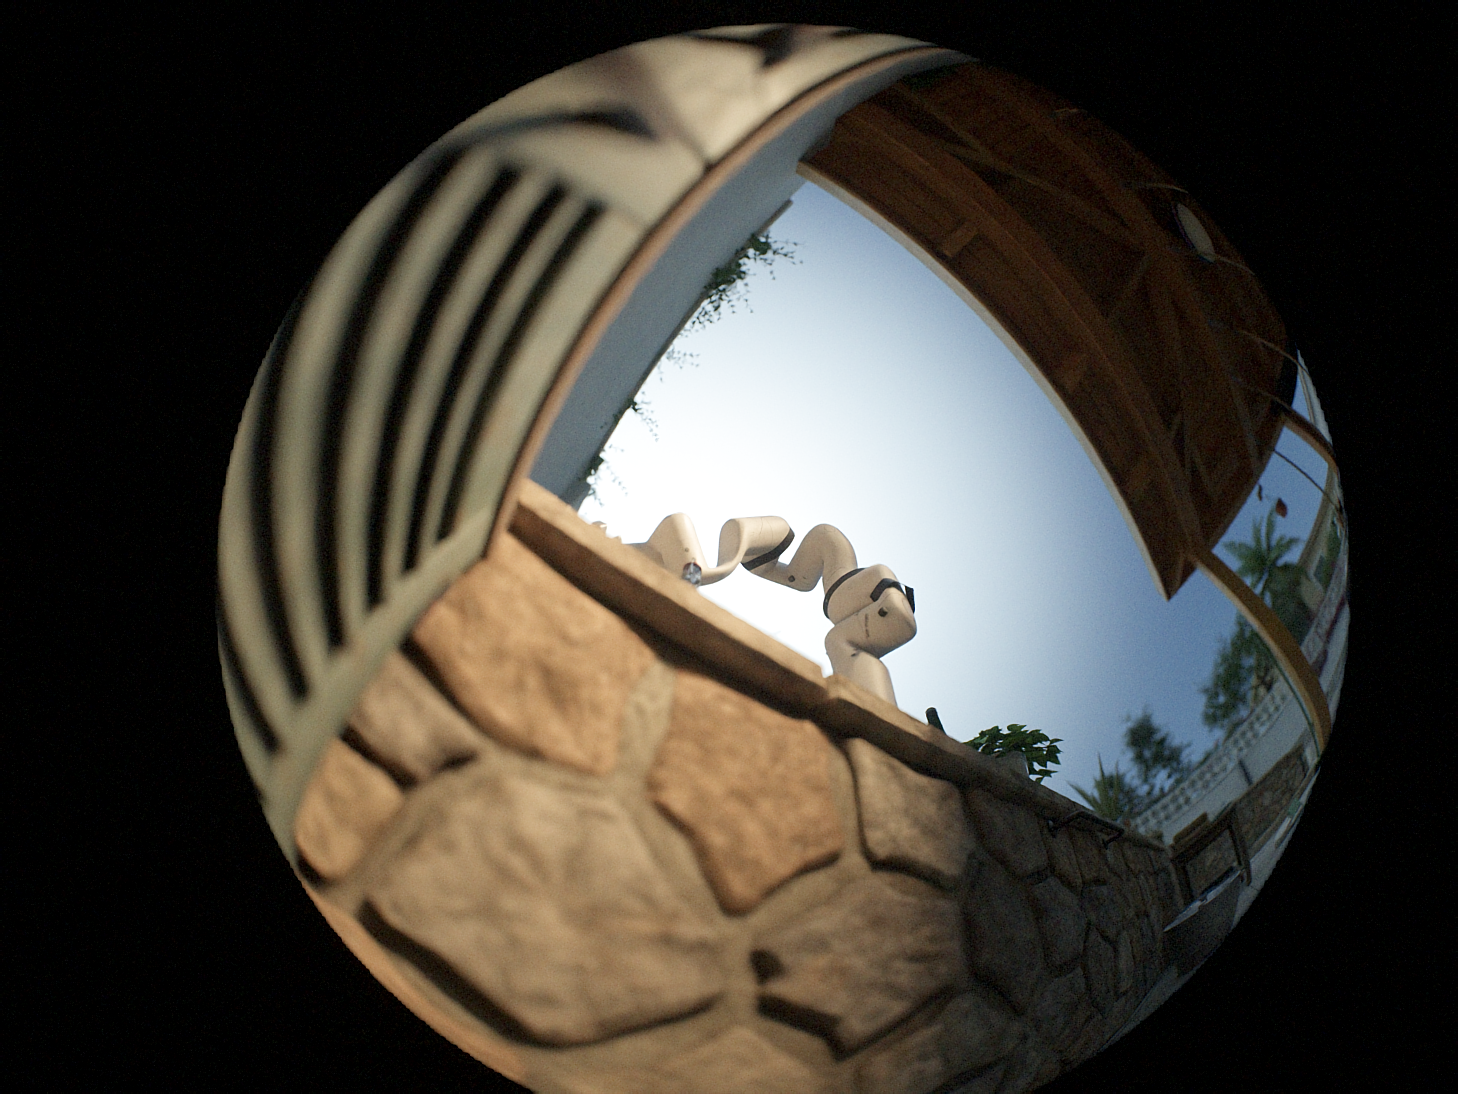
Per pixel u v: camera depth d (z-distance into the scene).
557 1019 0.096
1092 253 1.366
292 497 0.050
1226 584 1.607
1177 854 1.002
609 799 0.227
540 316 0.134
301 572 0.066
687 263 1.282
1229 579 1.593
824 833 0.317
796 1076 0.122
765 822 0.295
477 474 0.178
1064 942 0.353
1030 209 1.271
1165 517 2.120
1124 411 1.603
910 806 0.409
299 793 0.064
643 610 0.370
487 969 0.096
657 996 0.141
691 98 0.067
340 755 0.112
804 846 0.294
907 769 0.459
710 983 0.165
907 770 0.458
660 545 0.779
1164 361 1.636
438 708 0.181
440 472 0.137
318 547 0.078
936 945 0.266
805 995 0.184
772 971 0.195
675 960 0.167
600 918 0.162
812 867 0.290
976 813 0.493
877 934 0.253
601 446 2.308
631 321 1.289
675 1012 0.139
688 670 0.374
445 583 0.205
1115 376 1.410
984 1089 0.110
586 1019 0.106
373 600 0.133
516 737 0.218
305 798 0.069
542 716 0.239
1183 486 1.653
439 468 0.135
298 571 0.063
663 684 0.343
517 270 0.096
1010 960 0.291
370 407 0.072
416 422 0.100
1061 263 1.141
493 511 0.239
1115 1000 0.278
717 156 0.130
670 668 0.362
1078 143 0.645
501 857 0.150
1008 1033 0.191
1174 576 2.166
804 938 0.223
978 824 0.479
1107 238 1.302
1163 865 1.162
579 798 0.213
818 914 0.250
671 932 0.179
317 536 0.075
